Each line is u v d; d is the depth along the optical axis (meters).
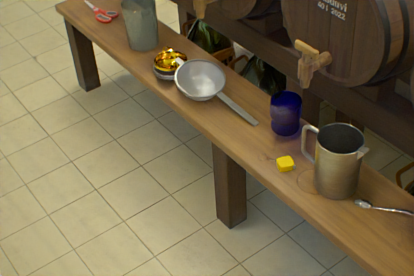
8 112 2.415
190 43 2.005
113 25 2.122
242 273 1.773
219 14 1.937
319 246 1.829
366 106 1.556
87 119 2.350
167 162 2.144
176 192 2.033
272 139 1.631
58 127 2.325
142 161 2.156
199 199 2.003
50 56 2.700
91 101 2.434
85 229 1.935
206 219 1.937
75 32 2.298
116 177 2.103
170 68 1.894
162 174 2.101
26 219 1.981
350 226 1.392
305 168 1.541
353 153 1.355
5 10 3.048
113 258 1.842
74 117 2.365
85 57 2.385
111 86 2.502
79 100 2.444
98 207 2.003
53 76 2.582
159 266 1.810
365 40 1.376
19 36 2.847
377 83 1.524
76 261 1.841
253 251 1.831
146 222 1.943
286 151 1.592
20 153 2.226
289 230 1.883
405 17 1.318
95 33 2.090
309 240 1.848
